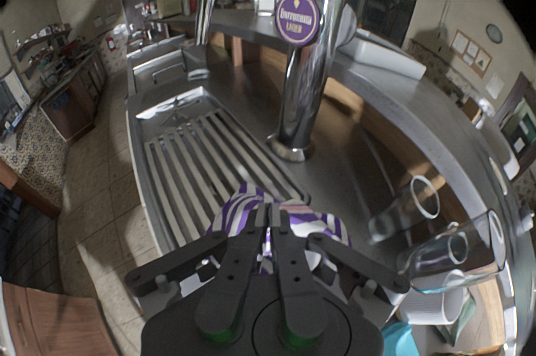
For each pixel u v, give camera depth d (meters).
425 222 0.272
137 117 0.381
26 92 0.621
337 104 0.451
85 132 1.769
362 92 0.215
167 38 1.018
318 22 0.124
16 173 0.580
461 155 0.133
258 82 0.503
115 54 2.726
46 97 0.965
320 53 0.171
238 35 0.375
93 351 0.446
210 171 0.286
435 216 0.278
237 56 0.542
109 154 1.555
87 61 1.698
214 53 0.714
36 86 0.817
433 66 1.379
